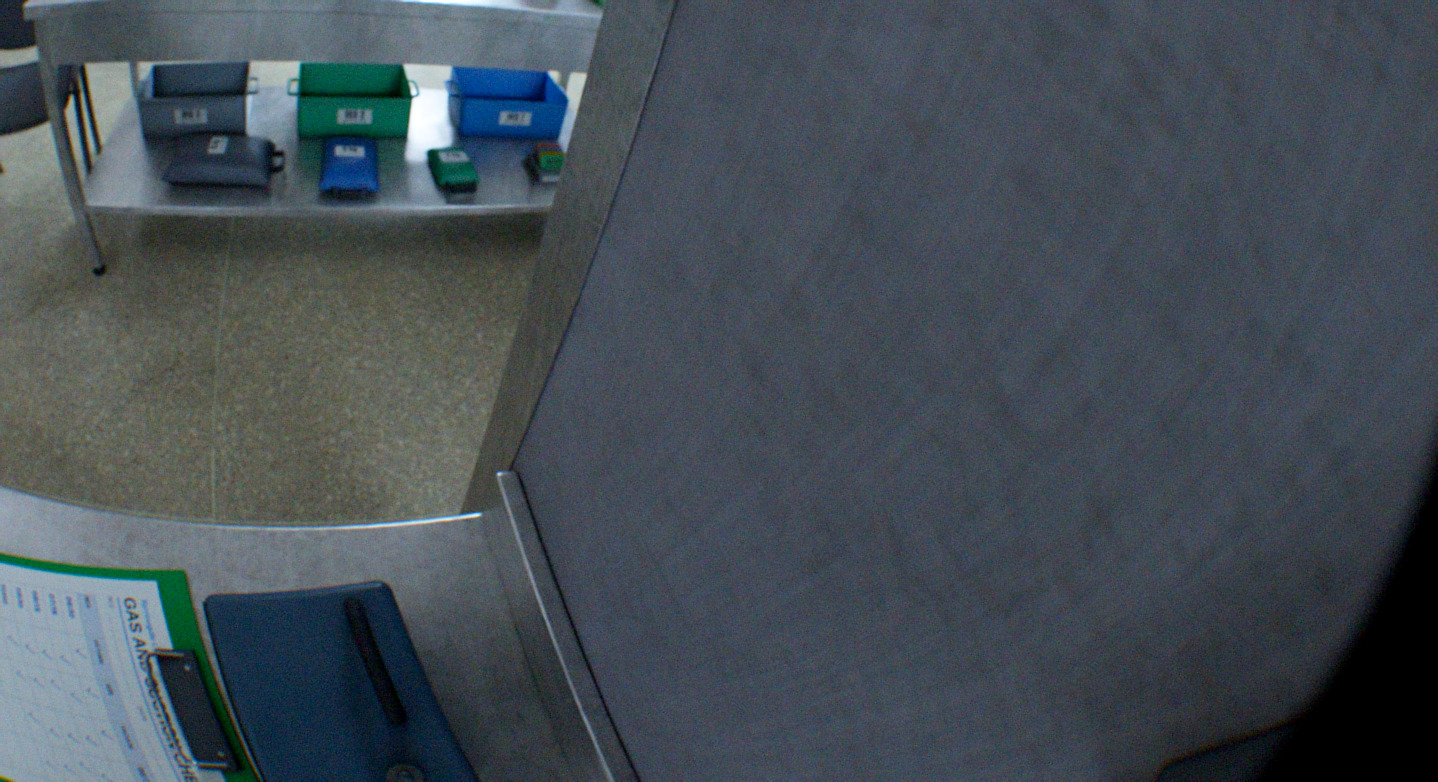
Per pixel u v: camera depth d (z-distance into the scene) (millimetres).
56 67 1111
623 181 221
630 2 211
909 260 99
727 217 161
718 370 160
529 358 309
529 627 259
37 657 127
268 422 1221
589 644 219
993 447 69
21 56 2426
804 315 129
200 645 210
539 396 295
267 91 2034
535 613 251
